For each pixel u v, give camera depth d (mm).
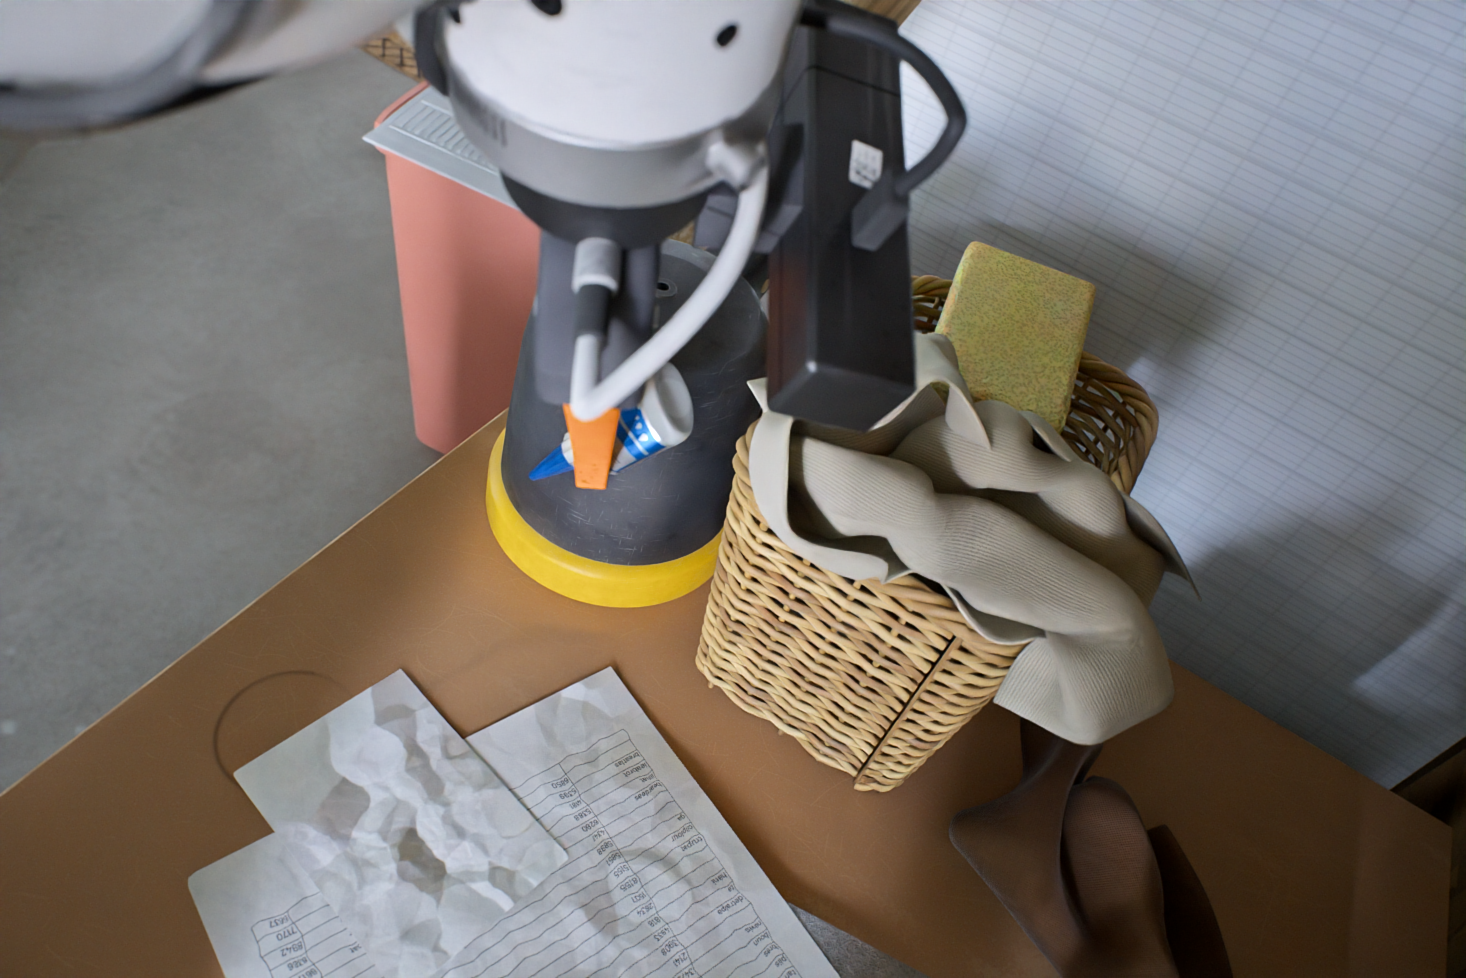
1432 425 572
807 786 519
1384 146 517
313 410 1737
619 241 251
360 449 1702
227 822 444
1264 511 648
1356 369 578
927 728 464
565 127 202
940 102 226
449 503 591
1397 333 557
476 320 1472
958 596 393
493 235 1346
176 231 1969
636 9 172
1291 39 514
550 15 175
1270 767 593
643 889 460
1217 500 661
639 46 180
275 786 458
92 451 1579
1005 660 408
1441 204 517
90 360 1702
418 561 559
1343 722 695
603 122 199
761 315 511
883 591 414
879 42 245
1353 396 586
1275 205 556
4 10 89
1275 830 563
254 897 425
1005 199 632
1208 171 565
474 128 219
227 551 1513
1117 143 582
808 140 265
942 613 400
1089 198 606
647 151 208
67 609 1394
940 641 413
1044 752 549
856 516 372
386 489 1658
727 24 183
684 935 451
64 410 1620
